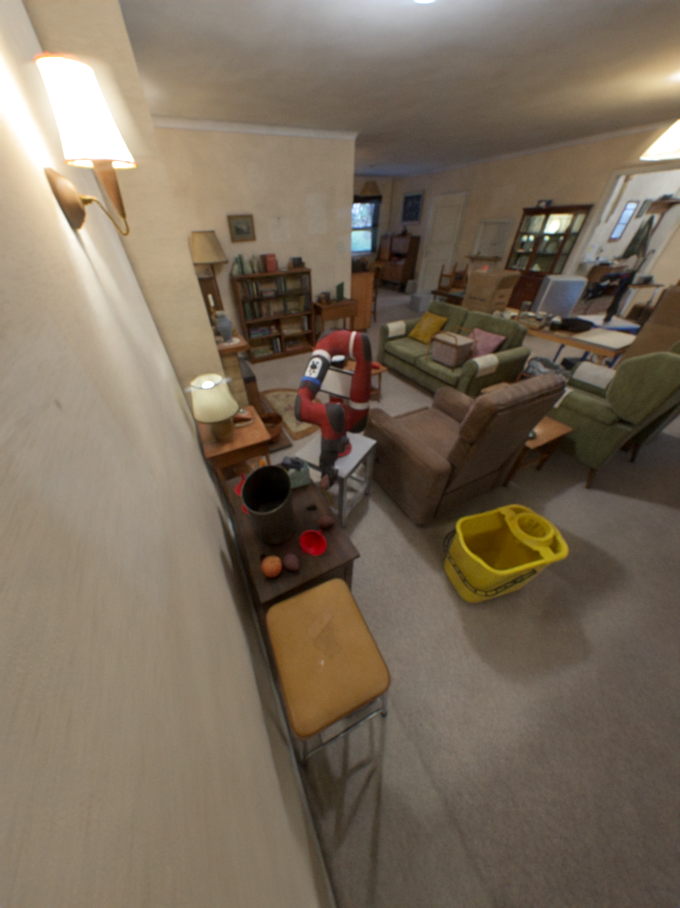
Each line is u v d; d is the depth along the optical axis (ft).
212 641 1.878
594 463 6.648
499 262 18.621
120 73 3.482
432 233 20.289
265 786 1.953
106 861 0.578
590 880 2.936
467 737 3.768
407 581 5.407
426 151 15.055
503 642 4.589
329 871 3.025
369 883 2.963
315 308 14.091
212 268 11.095
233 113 8.822
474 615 4.911
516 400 4.219
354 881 2.975
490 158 17.172
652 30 5.536
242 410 6.425
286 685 2.613
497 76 7.137
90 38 3.262
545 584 5.281
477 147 14.625
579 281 13.818
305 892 2.046
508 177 16.721
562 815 3.257
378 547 5.985
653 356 5.251
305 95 7.768
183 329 5.392
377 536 6.193
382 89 7.596
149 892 0.659
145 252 4.527
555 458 7.964
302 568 3.773
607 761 3.565
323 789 3.462
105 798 0.627
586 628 4.705
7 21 2.095
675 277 12.352
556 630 4.696
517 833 3.173
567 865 3.008
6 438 0.699
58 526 0.777
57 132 2.502
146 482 1.648
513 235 17.416
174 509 2.068
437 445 6.169
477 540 5.416
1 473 0.648
